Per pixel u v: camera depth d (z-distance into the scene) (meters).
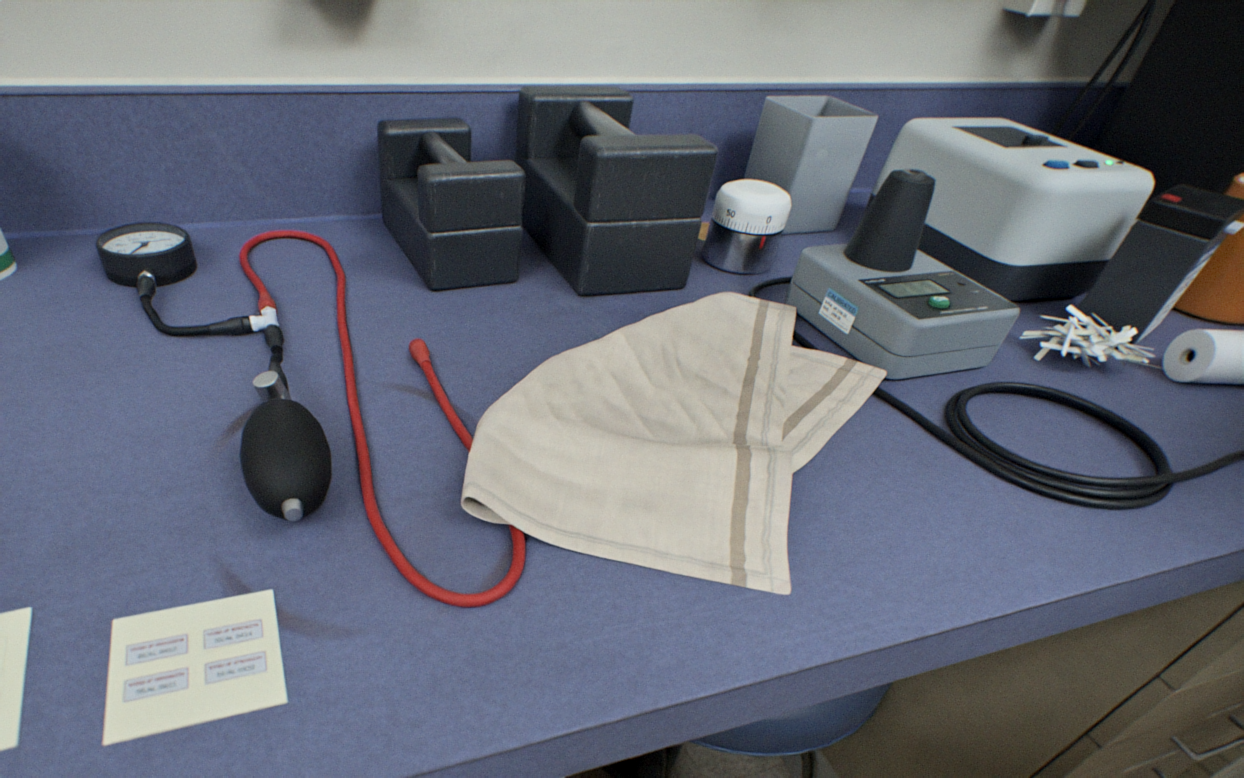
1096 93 0.805
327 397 0.428
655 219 0.521
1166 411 0.479
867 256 0.509
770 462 0.369
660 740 0.306
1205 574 0.387
